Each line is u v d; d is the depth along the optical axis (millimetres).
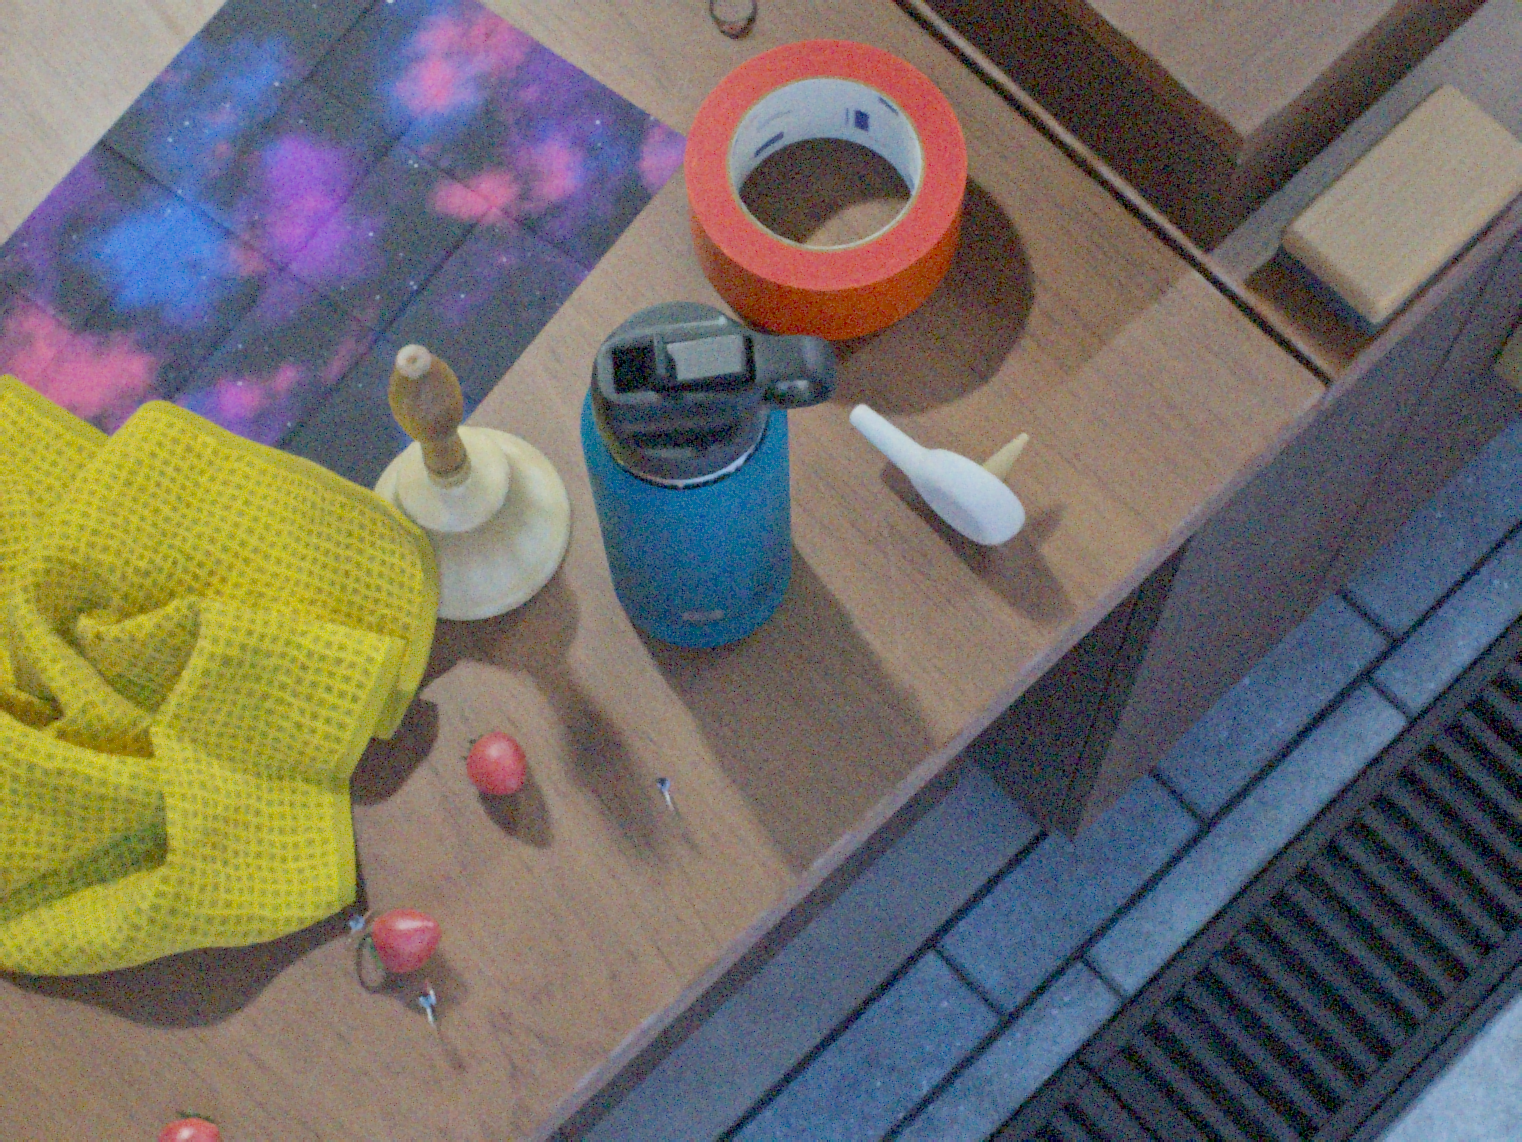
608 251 1099
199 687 989
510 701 1033
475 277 1096
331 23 1138
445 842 1015
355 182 1112
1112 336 1081
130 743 1019
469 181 1111
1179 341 1079
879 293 1050
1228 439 1064
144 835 1012
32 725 1028
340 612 1042
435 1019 990
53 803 987
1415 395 1545
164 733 990
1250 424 1066
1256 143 1011
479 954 1000
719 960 1000
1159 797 1989
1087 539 1051
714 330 866
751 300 1067
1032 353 1079
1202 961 1947
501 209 1106
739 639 1040
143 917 970
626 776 1022
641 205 1105
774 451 900
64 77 1133
